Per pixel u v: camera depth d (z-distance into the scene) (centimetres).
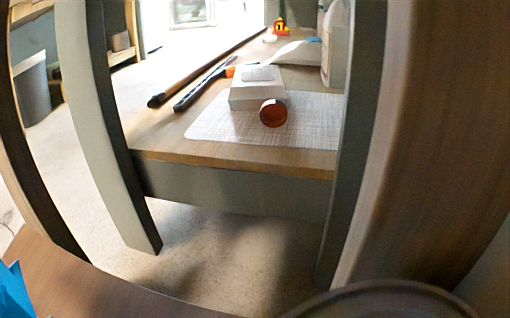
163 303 20.3
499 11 5.2
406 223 11.2
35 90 109.3
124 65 207.5
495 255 12.3
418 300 8.4
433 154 9.1
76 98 33.6
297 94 58.9
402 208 10.7
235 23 417.4
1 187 67.4
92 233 56.5
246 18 498.7
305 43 83.5
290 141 42.3
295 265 51.9
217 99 57.2
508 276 9.8
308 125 46.6
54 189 69.6
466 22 6.1
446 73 7.3
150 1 210.8
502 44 5.8
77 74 31.1
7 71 15.2
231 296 46.0
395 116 8.9
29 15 85.0
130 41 197.5
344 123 28.4
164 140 43.7
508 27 5.3
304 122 47.6
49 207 24.6
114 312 18.5
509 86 6.6
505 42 5.7
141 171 44.2
